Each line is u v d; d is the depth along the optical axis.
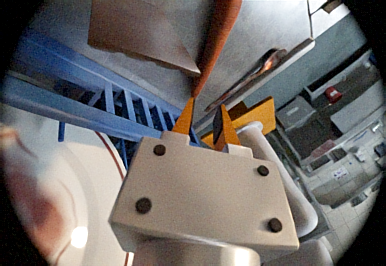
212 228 0.061
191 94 0.293
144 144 0.082
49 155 0.176
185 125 0.118
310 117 2.301
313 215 0.359
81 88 0.208
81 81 0.167
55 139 0.184
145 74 0.241
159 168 0.074
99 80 0.186
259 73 0.310
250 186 0.077
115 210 0.058
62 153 0.188
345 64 2.157
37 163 0.163
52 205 0.161
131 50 0.088
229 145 0.108
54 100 0.124
